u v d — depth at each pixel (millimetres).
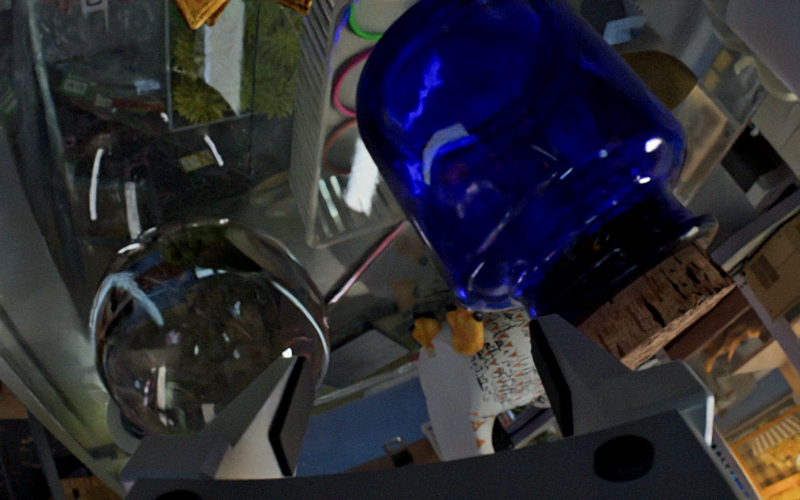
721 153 580
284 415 105
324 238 513
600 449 53
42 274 250
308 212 477
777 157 3676
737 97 516
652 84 297
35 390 318
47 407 332
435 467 59
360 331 435
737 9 344
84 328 296
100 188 1527
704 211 1496
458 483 56
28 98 674
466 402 420
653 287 171
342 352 443
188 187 1771
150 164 1628
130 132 1511
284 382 116
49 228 573
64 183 932
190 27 147
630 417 67
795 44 310
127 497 57
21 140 632
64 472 2890
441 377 443
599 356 96
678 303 166
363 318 1922
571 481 52
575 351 101
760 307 1142
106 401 348
